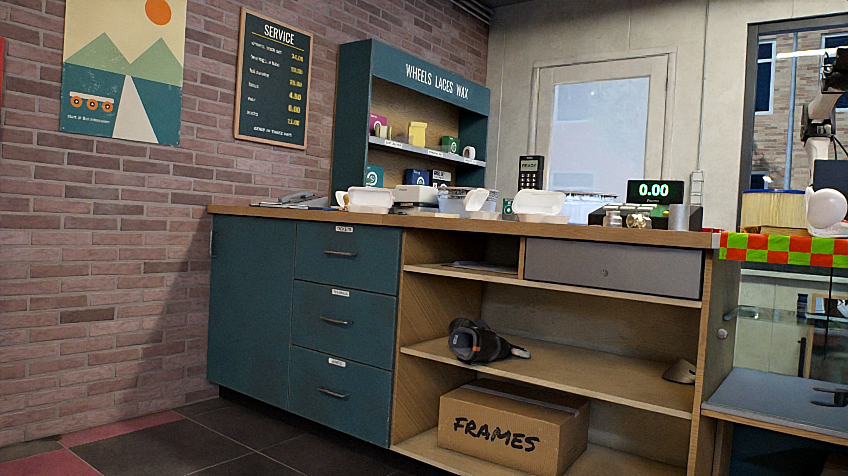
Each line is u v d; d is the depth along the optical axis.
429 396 2.193
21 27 1.989
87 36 2.172
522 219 1.750
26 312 2.071
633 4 3.901
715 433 1.678
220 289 2.634
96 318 2.278
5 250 2.002
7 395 2.031
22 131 2.021
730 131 3.531
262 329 2.446
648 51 3.825
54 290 2.144
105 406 2.328
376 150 3.564
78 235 2.205
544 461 1.826
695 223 1.708
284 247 2.365
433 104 4.015
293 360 2.324
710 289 1.421
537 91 4.323
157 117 2.429
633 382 1.723
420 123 3.592
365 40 3.129
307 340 2.274
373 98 3.510
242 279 2.534
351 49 3.191
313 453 2.194
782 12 3.358
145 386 2.468
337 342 2.174
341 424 2.157
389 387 2.017
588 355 2.063
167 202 2.500
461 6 4.172
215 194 2.694
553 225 1.623
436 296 2.188
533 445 1.846
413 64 3.402
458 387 2.360
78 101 2.165
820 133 1.798
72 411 2.221
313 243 2.260
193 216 2.605
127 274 2.376
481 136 4.168
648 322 2.049
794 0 3.320
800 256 1.252
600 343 2.153
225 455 2.118
